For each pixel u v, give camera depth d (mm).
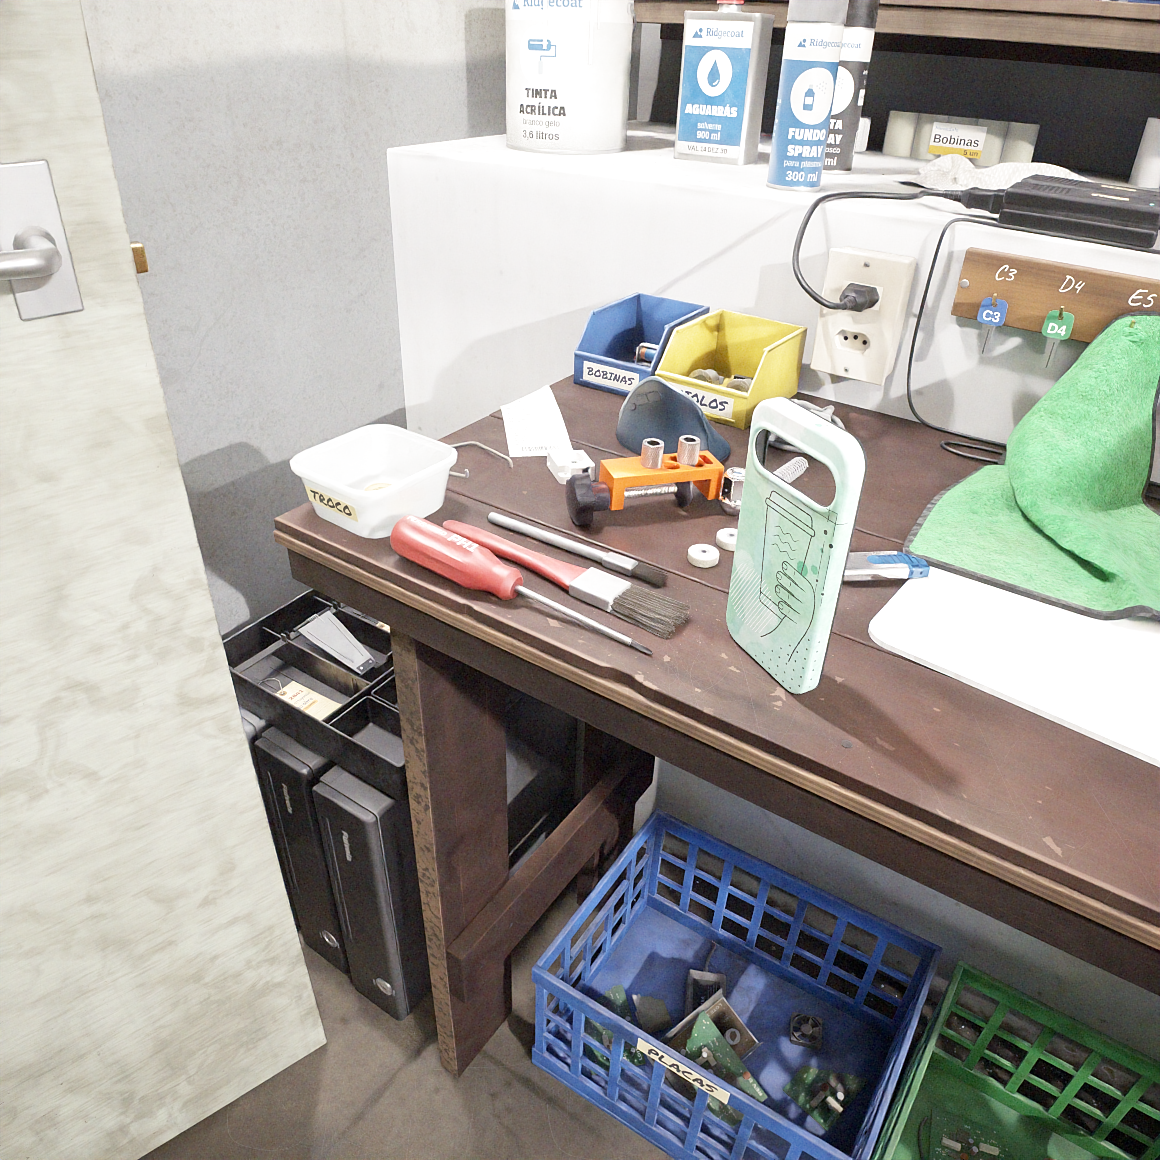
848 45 913
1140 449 685
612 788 1130
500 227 1030
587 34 988
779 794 476
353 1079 1077
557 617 546
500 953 996
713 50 972
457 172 1030
